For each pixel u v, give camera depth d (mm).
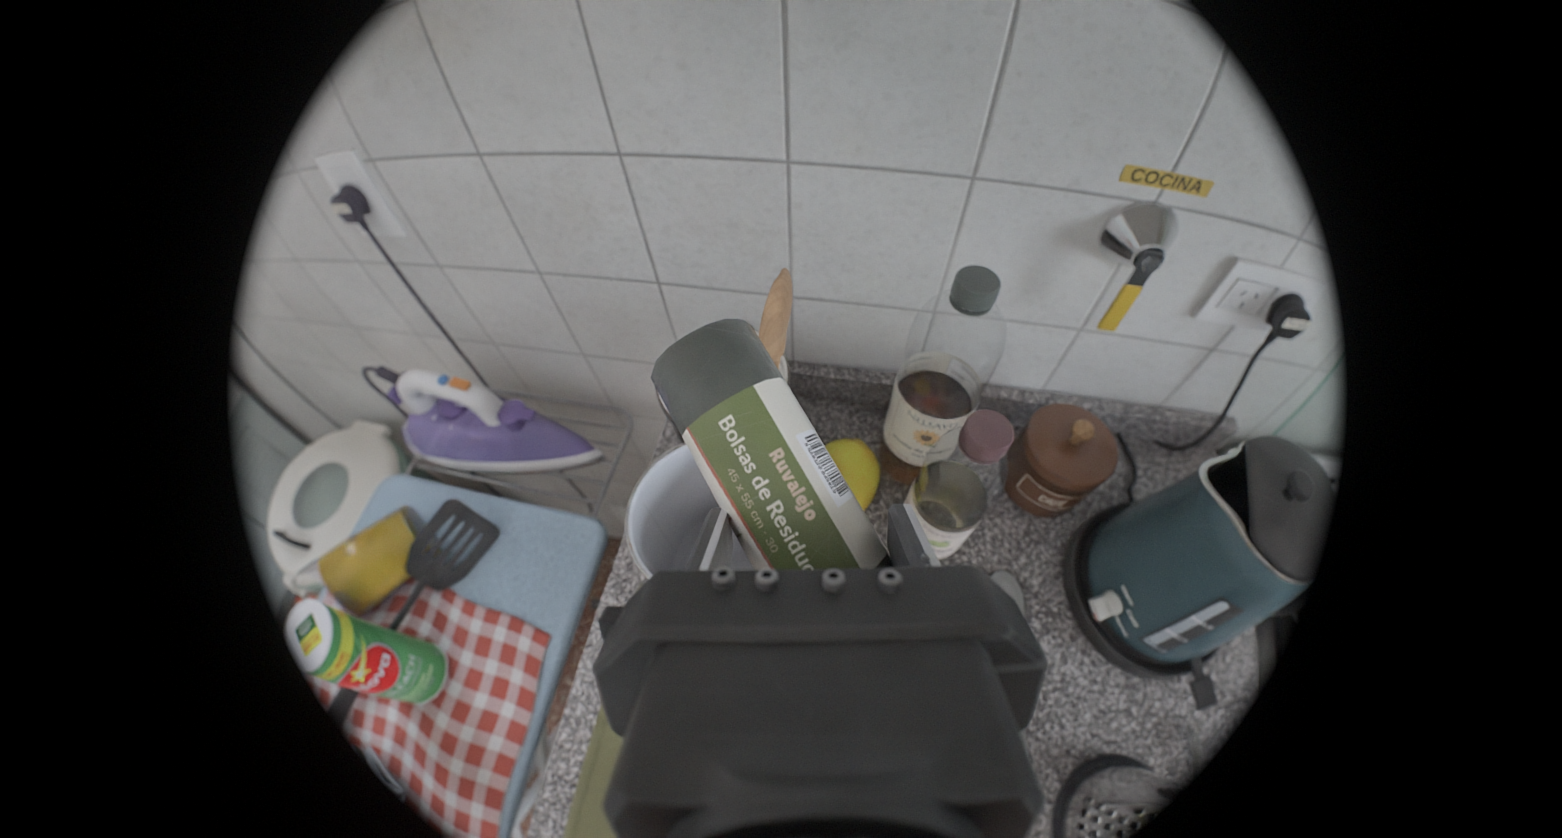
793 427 193
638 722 94
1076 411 492
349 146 434
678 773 83
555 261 531
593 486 1103
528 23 326
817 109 353
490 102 383
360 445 911
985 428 323
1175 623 356
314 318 730
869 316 517
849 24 301
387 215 500
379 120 406
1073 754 386
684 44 328
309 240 566
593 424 672
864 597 123
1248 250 363
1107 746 386
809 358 592
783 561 180
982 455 321
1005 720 90
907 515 186
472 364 712
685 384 195
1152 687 412
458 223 506
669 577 134
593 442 655
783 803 72
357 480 860
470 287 594
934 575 130
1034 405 552
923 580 128
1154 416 531
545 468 624
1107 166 341
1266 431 540
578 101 375
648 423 804
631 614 126
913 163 374
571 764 395
